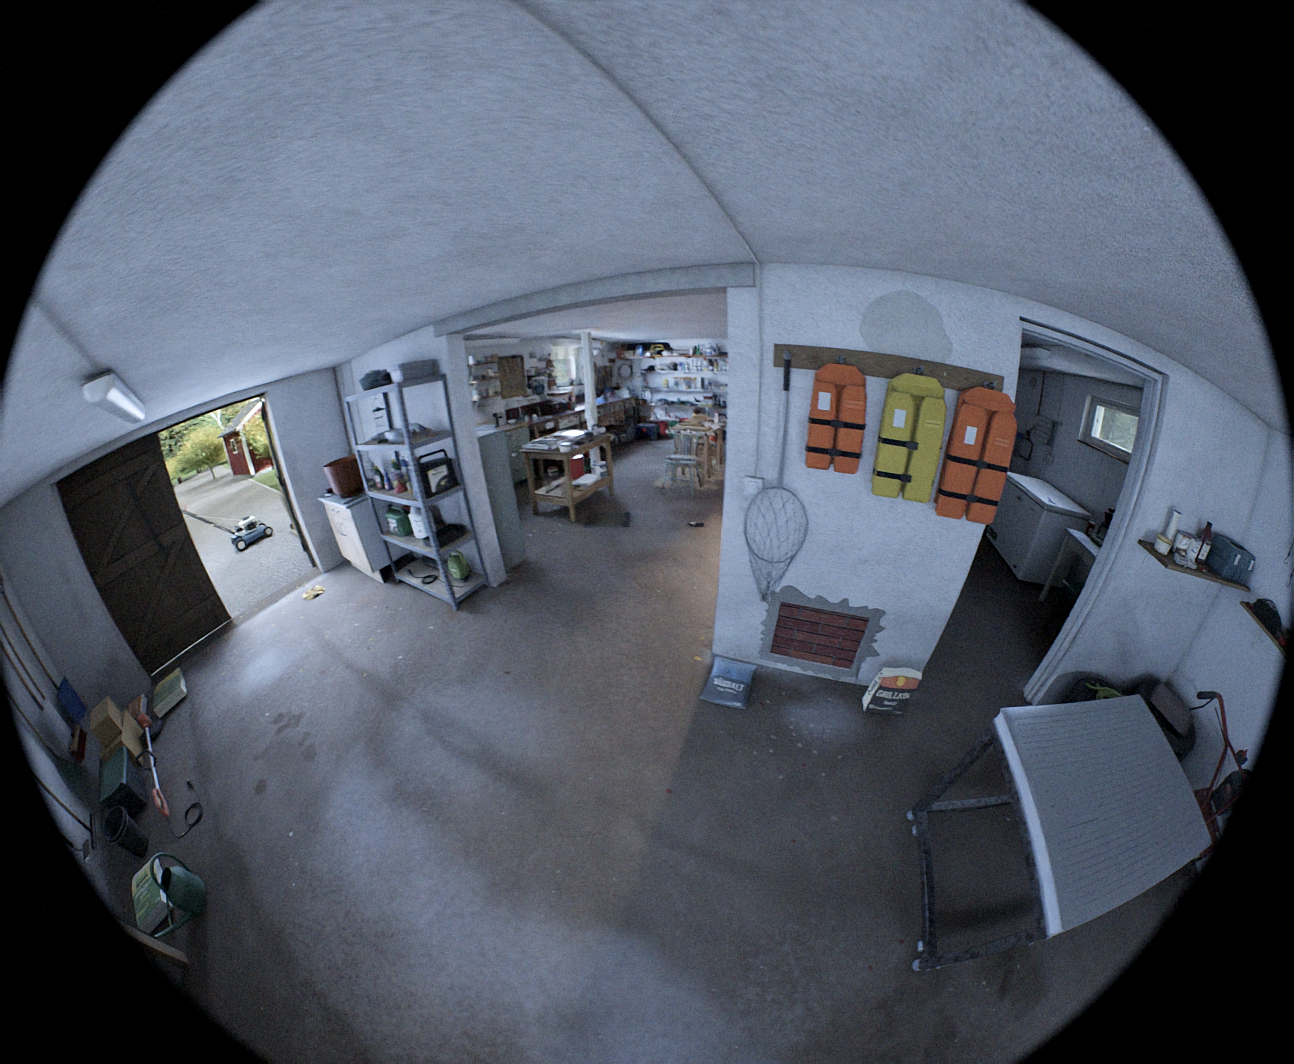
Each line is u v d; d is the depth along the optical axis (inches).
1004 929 17.24
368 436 118.78
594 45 7.25
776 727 66.60
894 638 65.25
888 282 41.50
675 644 91.48
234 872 22.70
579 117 13.27
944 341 41.22
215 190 6.08
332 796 46.60
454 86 8.26
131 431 42.55
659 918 35.46
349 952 21.13
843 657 72.68
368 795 49.19
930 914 24.36
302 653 82.08
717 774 58.52
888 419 47.75
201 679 61.91
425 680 79.13
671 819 51.07
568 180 21.73
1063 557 83.16
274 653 79.89
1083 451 79.55
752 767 59.03
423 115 9.75
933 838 37.73
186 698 53.37
